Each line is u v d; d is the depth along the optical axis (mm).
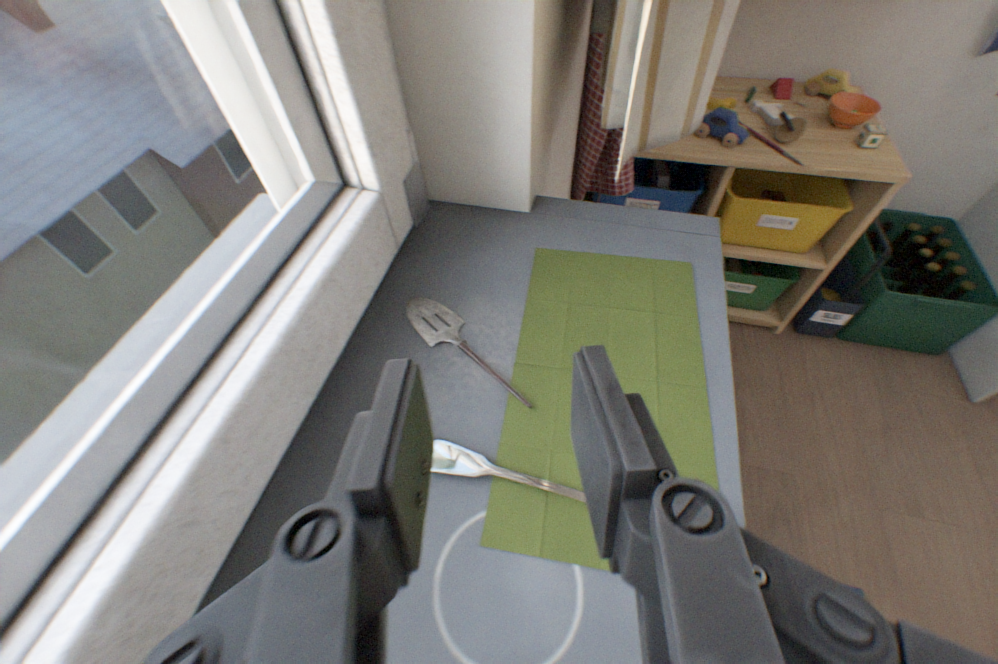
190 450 217
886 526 1066
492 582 256
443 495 288
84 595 179
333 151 324
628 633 239
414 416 96
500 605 249
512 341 362
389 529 78
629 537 72
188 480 210
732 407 318
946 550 1030
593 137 896
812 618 58
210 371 245
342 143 318
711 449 299
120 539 192
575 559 261
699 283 393
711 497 70
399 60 372
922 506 1090
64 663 168
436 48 357
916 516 1077
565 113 644
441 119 406
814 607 59
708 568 59
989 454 1162
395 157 357
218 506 231
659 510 67
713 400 322
